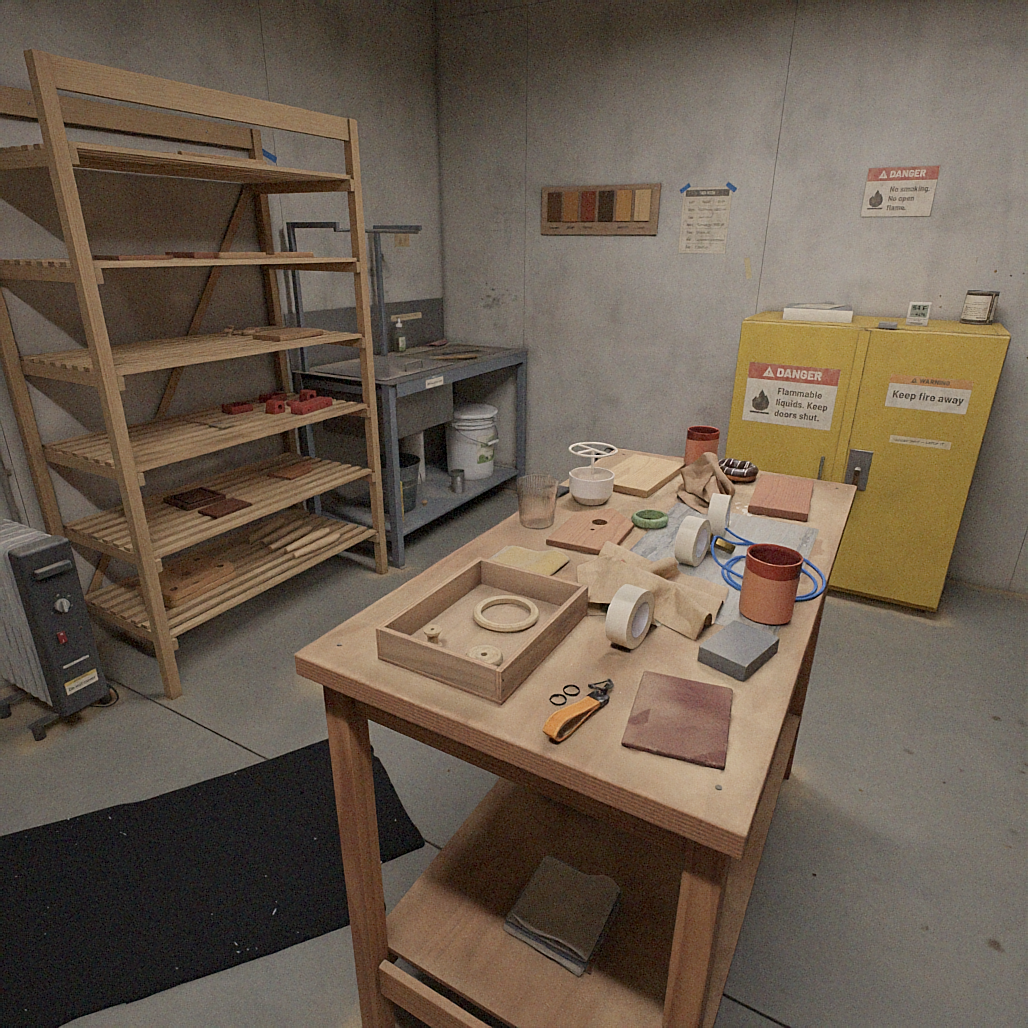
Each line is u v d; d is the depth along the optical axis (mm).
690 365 3333
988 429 2803
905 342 2441
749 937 1467
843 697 2249
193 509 2417
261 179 2481
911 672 2385
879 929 1486
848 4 2596
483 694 853
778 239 2967
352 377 2924
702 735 784
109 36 2158
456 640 970
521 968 1177
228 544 2813
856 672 2382
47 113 1590
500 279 3700
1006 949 1447
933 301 2759
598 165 3250
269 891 1549
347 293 3262
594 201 3292
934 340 2396
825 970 1401
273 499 2520
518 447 3928
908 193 2685
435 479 3805
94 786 1855
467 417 3643
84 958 1401
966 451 2454
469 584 1099
